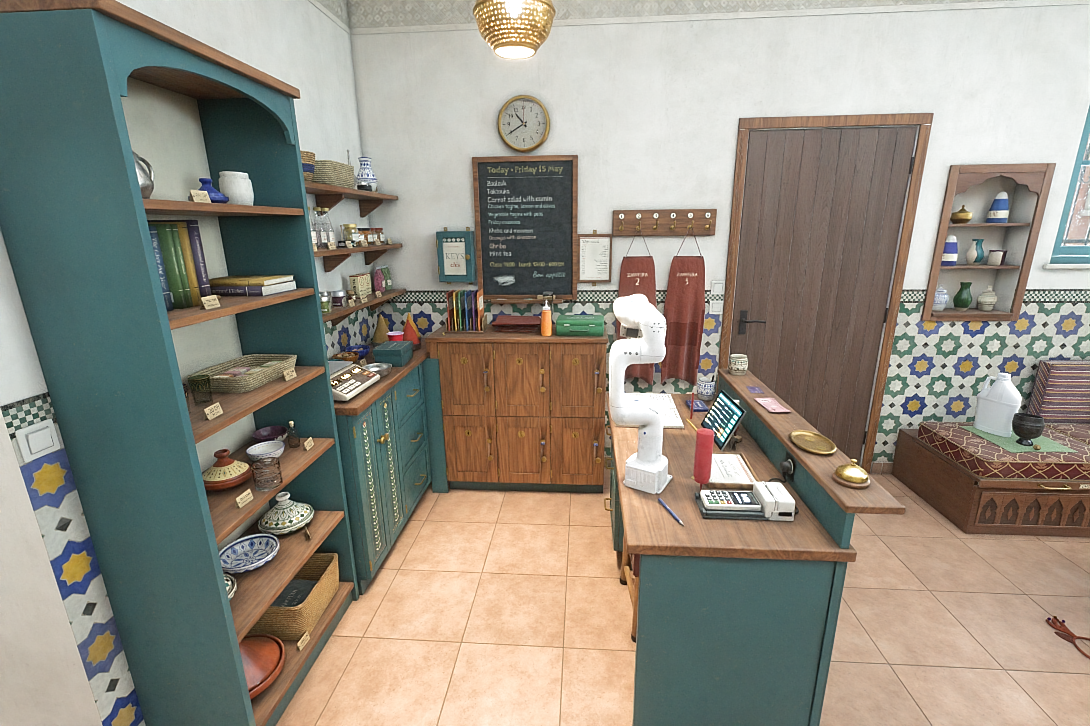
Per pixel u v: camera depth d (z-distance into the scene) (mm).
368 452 2139
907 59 2599
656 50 2672
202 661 1408
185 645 1397
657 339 1508
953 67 2593
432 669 1821
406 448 2603
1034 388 2960
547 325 2750
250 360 1847
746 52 2644
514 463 2949
